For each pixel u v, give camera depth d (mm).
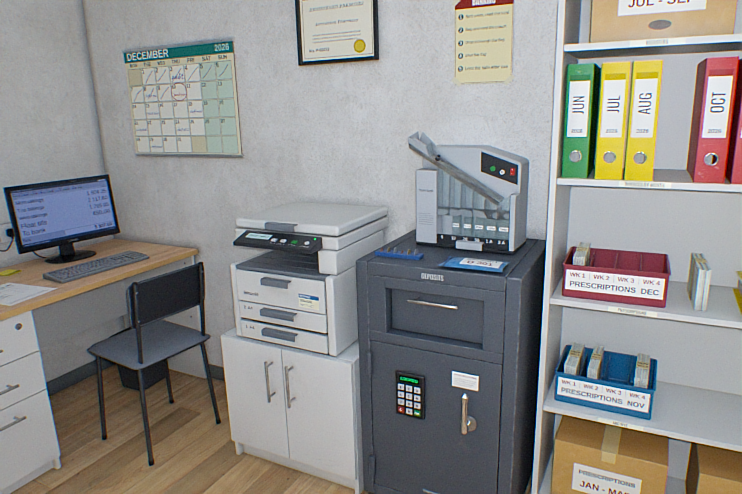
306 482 2135
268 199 2536
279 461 2244
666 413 1690
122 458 2310
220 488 2112
